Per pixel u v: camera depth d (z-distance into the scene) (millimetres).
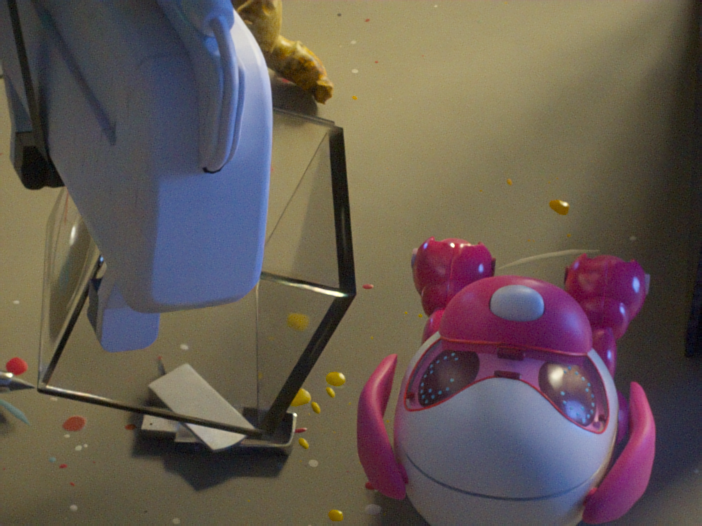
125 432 734
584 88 874
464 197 824
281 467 721
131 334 614
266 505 709
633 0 919
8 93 672
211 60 510
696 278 728
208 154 520
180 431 727
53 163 614
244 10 840
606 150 844
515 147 846
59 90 587
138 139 525
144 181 527
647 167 837
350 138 851
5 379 738
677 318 774
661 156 842
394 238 807
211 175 530
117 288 590
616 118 859
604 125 856
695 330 745
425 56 890
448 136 851
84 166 572
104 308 604
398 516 705
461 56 890
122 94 533
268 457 725
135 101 524
